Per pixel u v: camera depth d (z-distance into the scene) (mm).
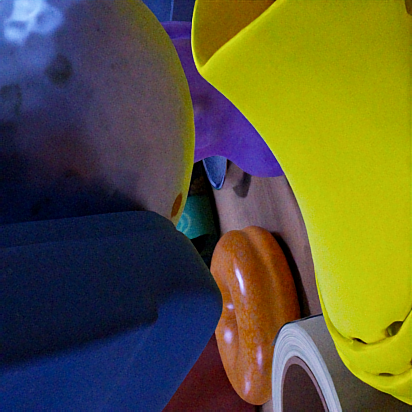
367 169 214
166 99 98
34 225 76
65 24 93
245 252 449
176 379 96
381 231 220
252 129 415
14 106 89
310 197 239
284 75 210
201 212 605
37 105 89
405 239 214
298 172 236
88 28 94
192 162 106
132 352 78
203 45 237
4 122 89
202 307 87
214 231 601
